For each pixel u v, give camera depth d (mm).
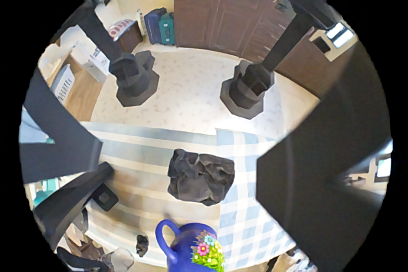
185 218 193
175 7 572
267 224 210
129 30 795
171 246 123
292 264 555
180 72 419
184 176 184
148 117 377
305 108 1454
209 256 99
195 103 406
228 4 521
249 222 206
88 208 155
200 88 418
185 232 156
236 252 190
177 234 153
